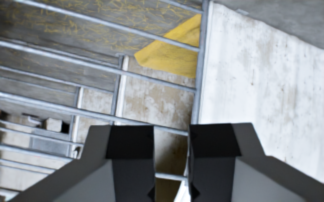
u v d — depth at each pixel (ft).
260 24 8.138
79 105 14.431
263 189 0.245
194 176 0.272
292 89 8.386
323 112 8.823
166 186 10.606
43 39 10.503
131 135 0.292
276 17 7.883
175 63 10.564
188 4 7.870
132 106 10.827
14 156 22.215
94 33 9.810
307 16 7.616
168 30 9.201
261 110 7.959
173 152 11.080
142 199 0.279
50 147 21.614
